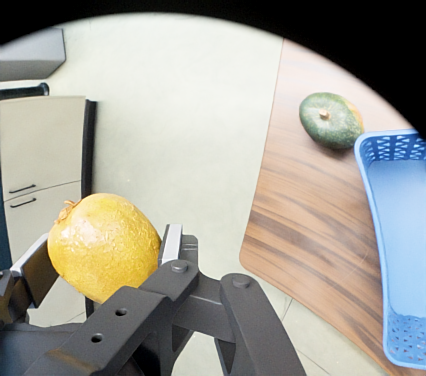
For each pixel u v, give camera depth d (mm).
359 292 252
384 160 127
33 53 620
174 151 982
